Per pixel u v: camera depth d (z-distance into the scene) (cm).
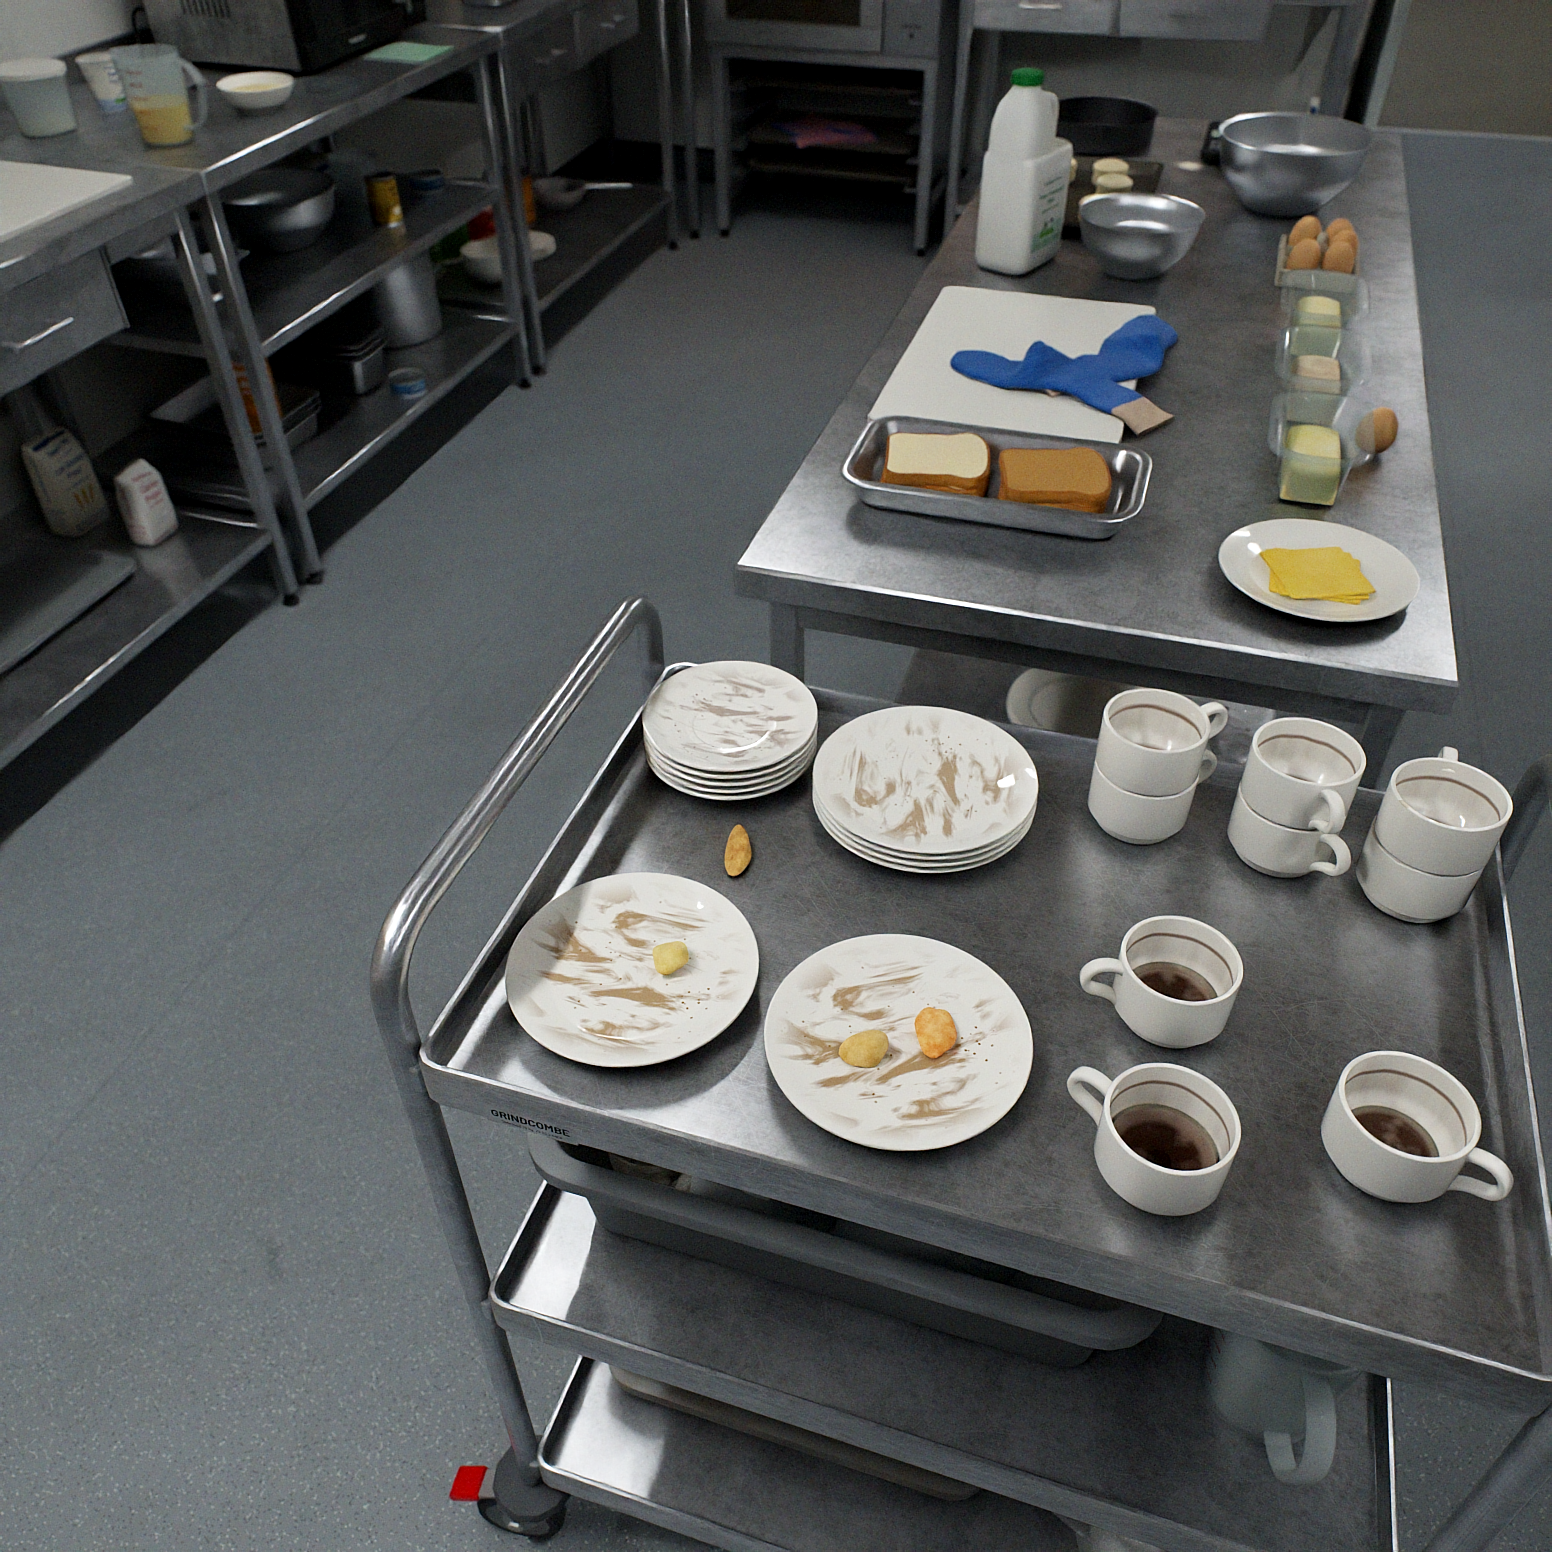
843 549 138.5
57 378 288.9
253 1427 158.8
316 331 337.0
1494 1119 89.4
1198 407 163.0
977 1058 92.7
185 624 289.1
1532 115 574.6
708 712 117.8
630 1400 140.8
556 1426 137.5
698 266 451.8
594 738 257.6
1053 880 106.8
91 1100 194.7
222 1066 199.0
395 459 346.9
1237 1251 82.2
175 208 234.9
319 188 314.1
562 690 106.7
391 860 232.3
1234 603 130.0
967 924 103.2
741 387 378.5
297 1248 176.3
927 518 143.2
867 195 506.4
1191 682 131.5
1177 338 178.4
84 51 285.6
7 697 236.4
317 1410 160.2
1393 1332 76.1
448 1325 168.0
